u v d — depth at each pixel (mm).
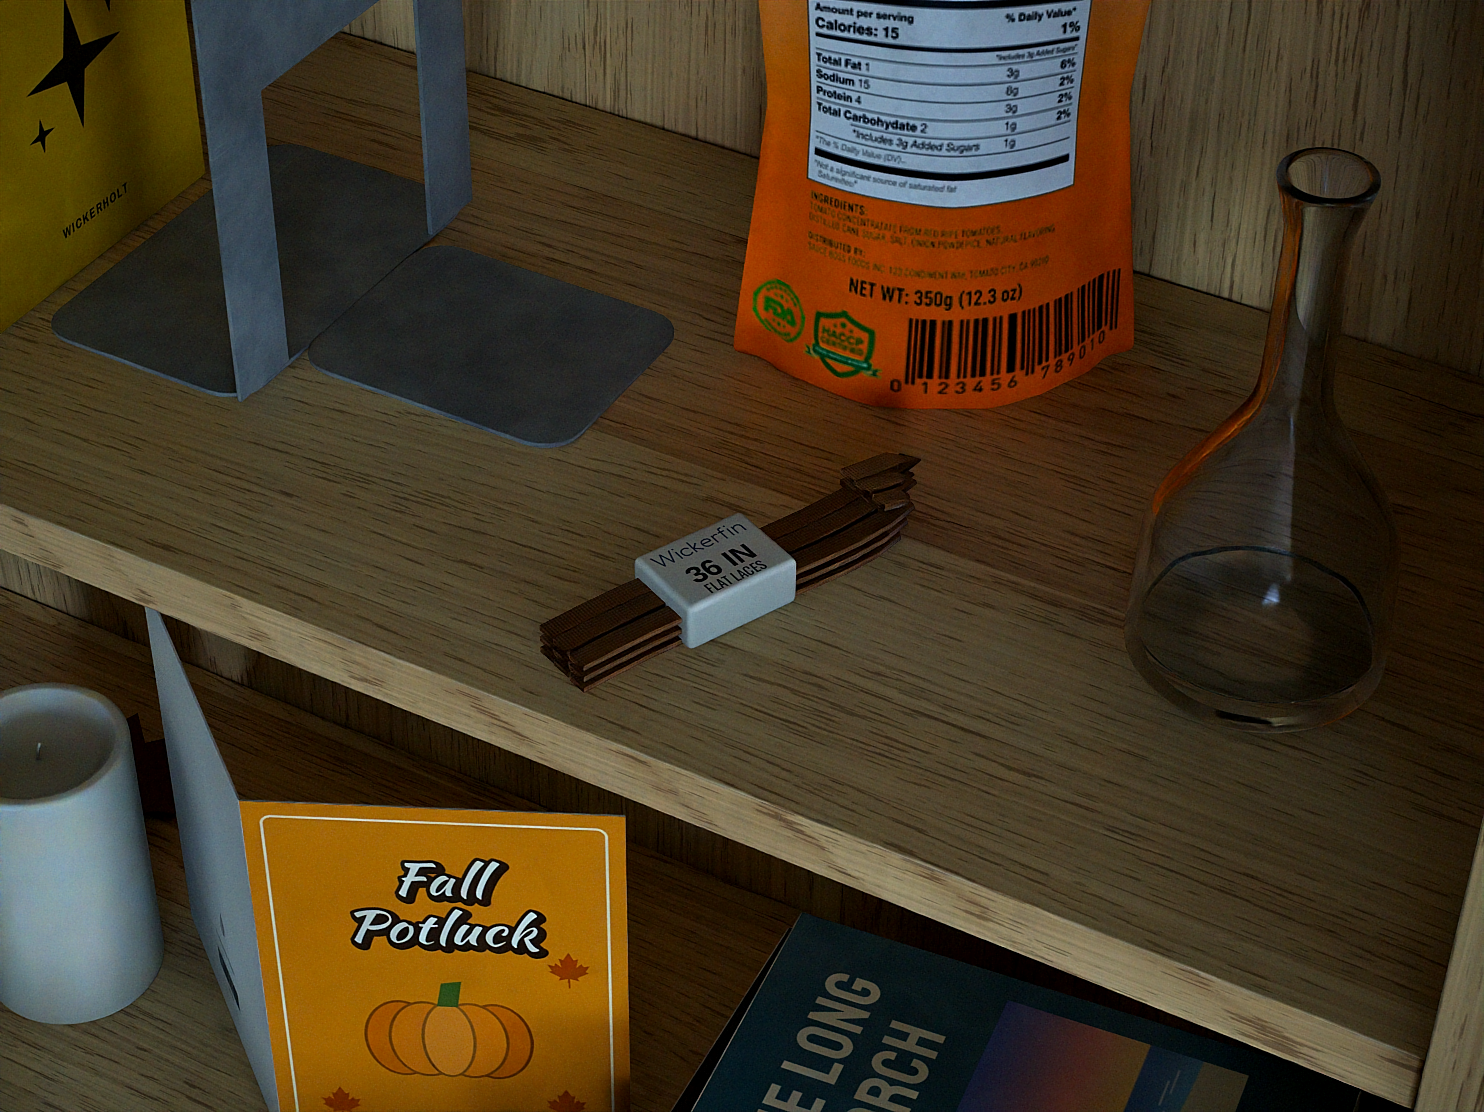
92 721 1112
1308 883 734
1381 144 870
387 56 1033
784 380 891
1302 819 751
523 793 1242
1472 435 874
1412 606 815
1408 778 763
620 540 832
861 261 854
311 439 866
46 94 886
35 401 878
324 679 1264
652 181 974
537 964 1029
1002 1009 1039
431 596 813
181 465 856
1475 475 860
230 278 850
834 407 881
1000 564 826
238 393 875
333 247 939
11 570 1332
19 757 1100
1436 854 742
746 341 894
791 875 1188
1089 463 862
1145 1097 1009
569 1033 1051
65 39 886
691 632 793
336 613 807
